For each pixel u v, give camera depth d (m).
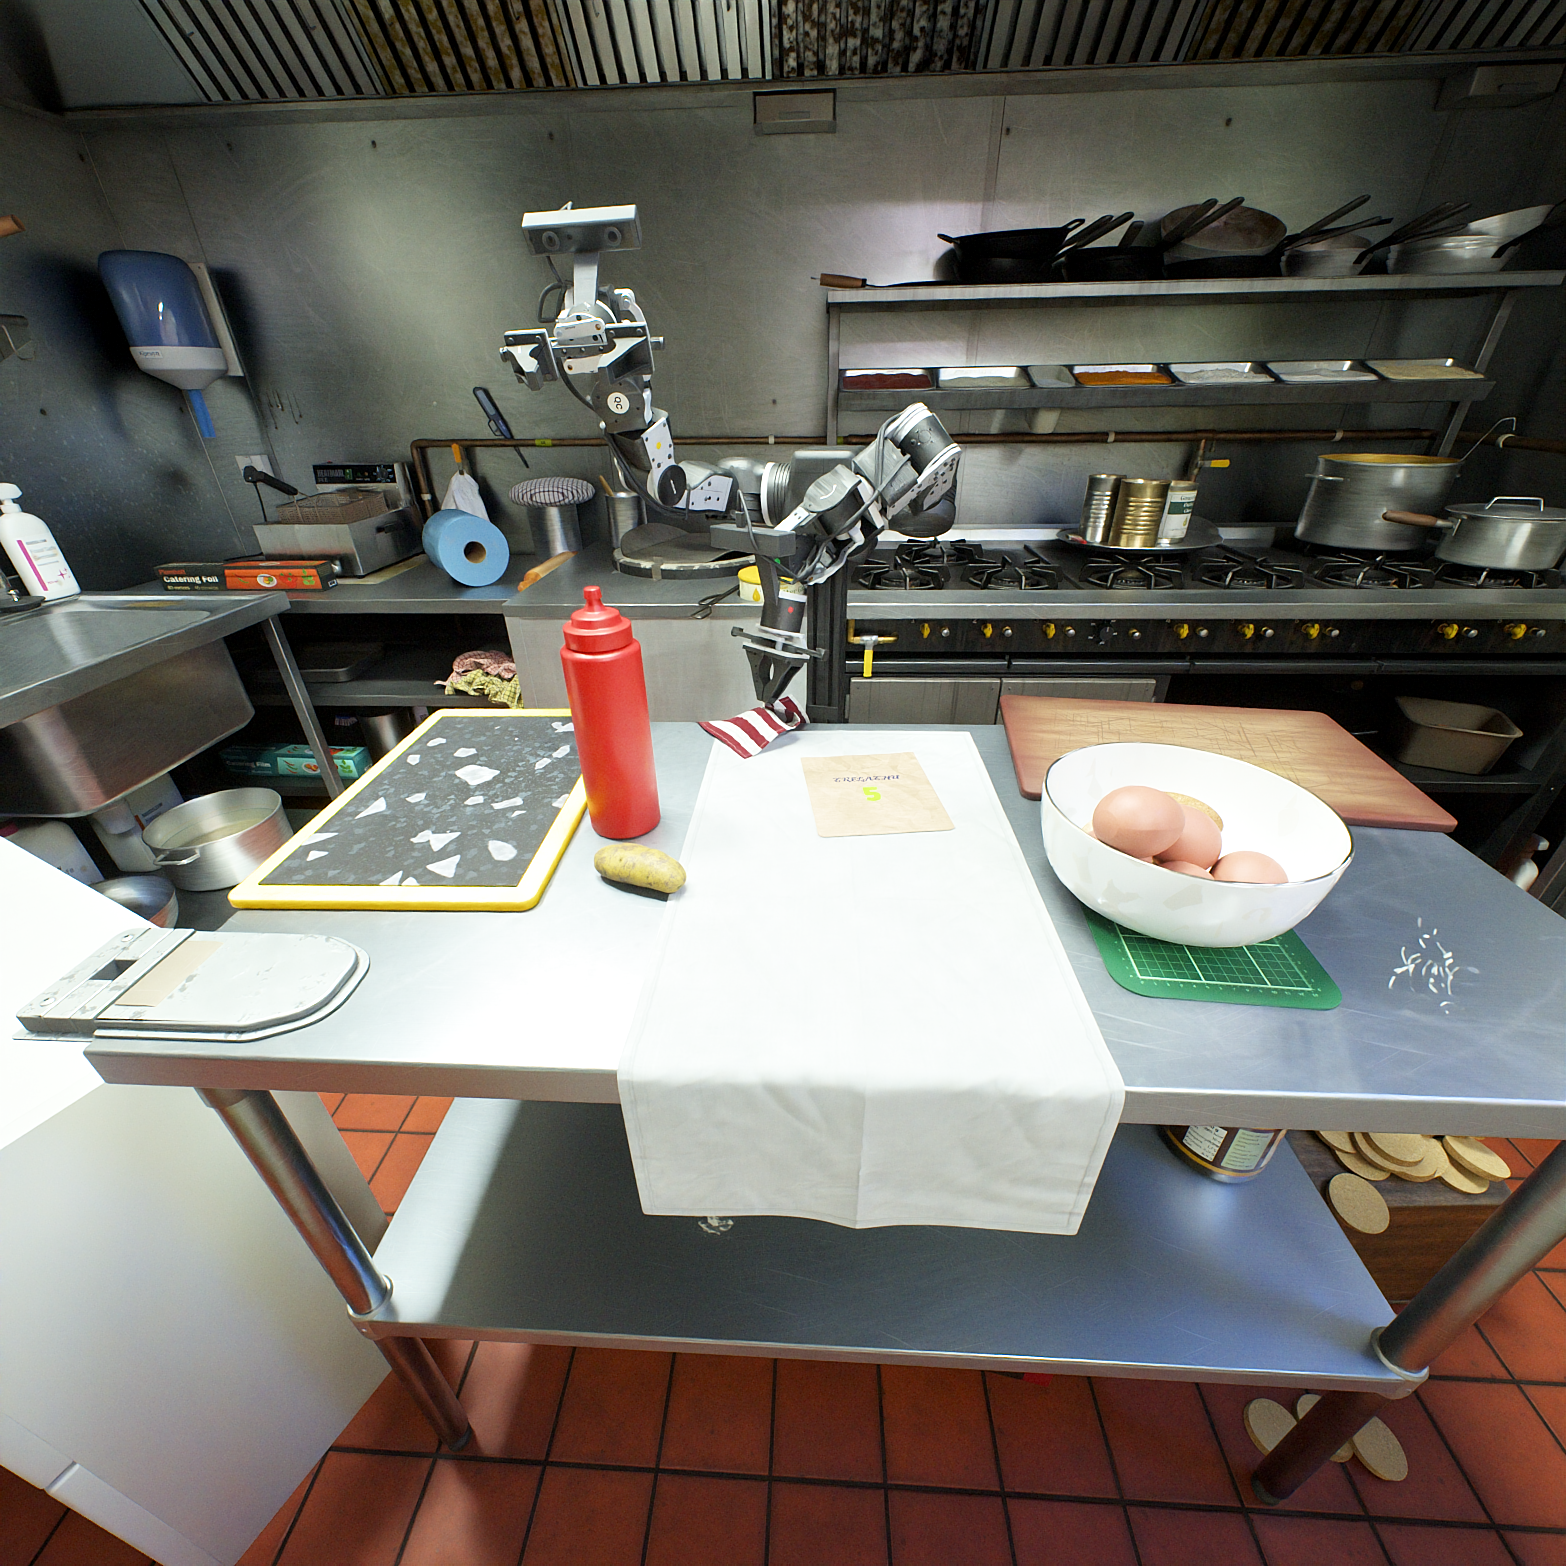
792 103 1.726
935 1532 0.910
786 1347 0.748
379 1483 0.960
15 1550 0.909
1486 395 1.807
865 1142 0.505
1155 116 1.777
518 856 0.697
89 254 1.933
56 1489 0.687
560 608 1.628
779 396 2.140
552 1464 0.975
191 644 1.553
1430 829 0.732
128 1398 0.731
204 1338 0.791
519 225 1.959
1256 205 1.854
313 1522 0.927
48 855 1.608
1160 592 1.560
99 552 1.971
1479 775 1.708
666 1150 0.526
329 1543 0.910
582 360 0.743
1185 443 2.146
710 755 0.913
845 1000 0.543
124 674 1.403
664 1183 0.548
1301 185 1.829
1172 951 0.582
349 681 2.123
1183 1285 0.788
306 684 2.106
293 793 2.215
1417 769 1.739
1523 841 1.745
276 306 2.090
